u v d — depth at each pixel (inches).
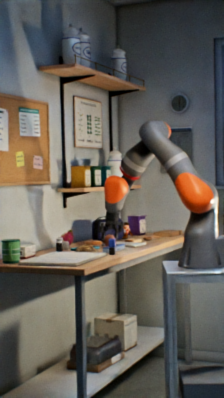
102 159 172.62
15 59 132.96
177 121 176.35
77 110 158.08
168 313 123.52
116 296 180.68
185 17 174.48
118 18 182.02
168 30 176.45
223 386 126.42
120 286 180.25
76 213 157.98
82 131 160.54
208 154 173.31
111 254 129.29
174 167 130.37
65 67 138.20
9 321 130.05
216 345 174.42
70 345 154.59
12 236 131.17
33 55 139.67
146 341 163.01
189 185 127.12
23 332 134.96
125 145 182.57
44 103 142.37
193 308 176.52
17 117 132.30
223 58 172.84
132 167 135.61
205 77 172.90
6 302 129.05
